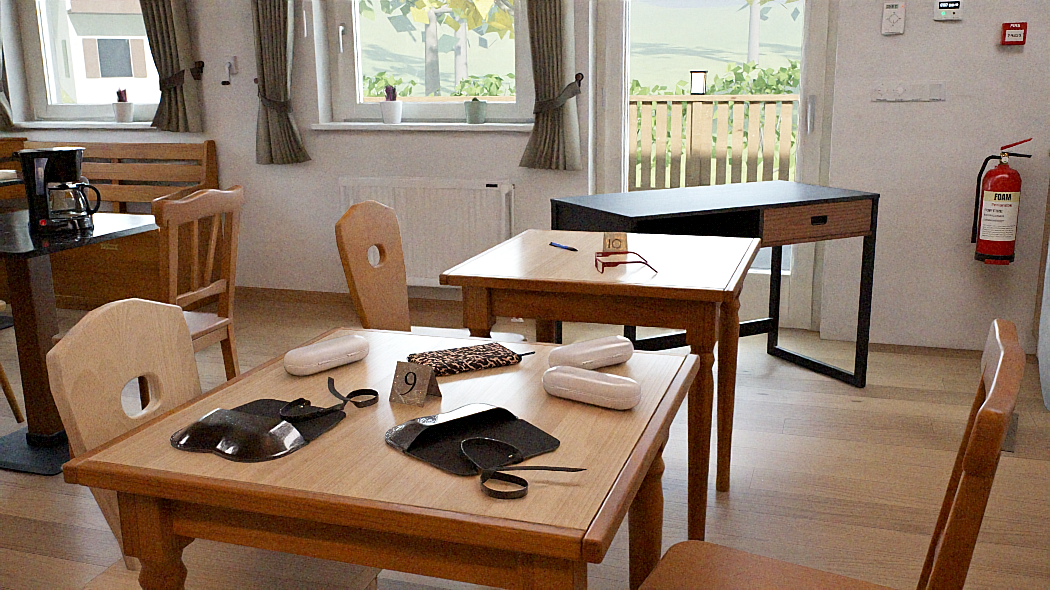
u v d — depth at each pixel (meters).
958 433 3.271
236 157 5.217
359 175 5.002
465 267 2.387
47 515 2.755
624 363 1.587
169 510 1.248
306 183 5.114
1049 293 3.376
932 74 4.038
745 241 2.690
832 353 4.206
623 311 2.252
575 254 2.535
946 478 2.916
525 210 4.752
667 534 2.590
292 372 1.530
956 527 1.028
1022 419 3.392
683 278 2.226
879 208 4.222
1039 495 2.792
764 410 3.518
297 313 5.046
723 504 2.763
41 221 2.982
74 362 1.454
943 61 4.014
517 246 2.663
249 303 5.283
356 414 1.367
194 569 1.533
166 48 5.130
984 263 3.973
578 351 1.524
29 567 2.463
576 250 2.560
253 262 5.331
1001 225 3.925
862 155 4.196
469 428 1.301
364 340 1.617
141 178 5.363
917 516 2.673
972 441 0.978
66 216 3.028
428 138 4.833
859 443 3.197
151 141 5.371
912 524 2.627
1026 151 3.989
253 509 1.125
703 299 2.120
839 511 2.710
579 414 1.355
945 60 4.011
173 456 1.225
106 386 1.510
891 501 2.767
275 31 4.871
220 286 3.064
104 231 3.025
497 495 1.088
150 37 5.109
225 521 1.225
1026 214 4.041
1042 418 3.399
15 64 5.646
